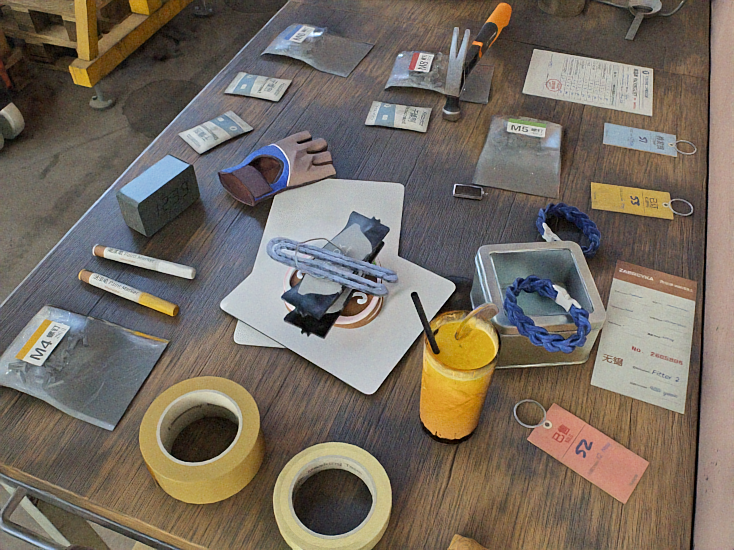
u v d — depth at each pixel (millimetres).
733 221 773
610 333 767
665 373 730
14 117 2319
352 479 649
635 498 636
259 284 808
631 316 784
